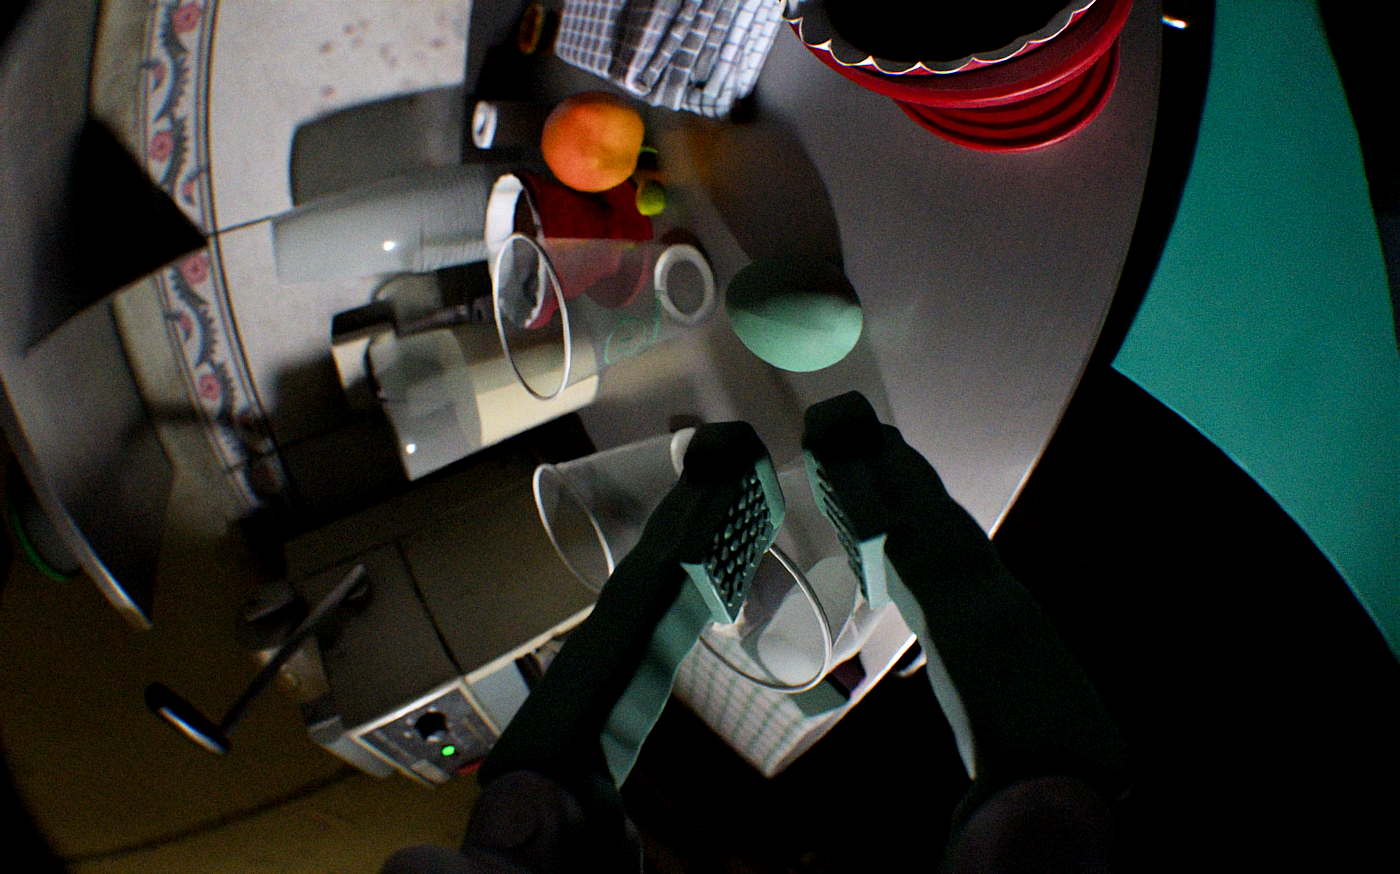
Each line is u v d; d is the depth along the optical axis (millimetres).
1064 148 121
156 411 227
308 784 494
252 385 316
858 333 198
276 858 417
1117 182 110
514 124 322
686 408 351
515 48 348
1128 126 96
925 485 76
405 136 334
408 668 299
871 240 204
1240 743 345
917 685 1192
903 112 166
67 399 90
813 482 102
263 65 186
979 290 173
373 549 403
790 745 405
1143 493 658
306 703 248
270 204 263
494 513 482
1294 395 95
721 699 479
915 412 217
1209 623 515
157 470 218
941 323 192
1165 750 568
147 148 131
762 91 213
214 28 124
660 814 1501
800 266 192
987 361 181
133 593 126
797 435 280
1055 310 150
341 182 309
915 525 68
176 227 191
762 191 239
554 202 277
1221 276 125
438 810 892
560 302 193
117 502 139
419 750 300
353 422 428
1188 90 326
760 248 254
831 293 186
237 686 357
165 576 256
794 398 272
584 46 216
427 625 341
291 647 254
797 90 198
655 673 71
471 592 386
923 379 208
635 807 1504
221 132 189
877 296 212
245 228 253
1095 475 746
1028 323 161
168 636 258
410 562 399
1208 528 529
